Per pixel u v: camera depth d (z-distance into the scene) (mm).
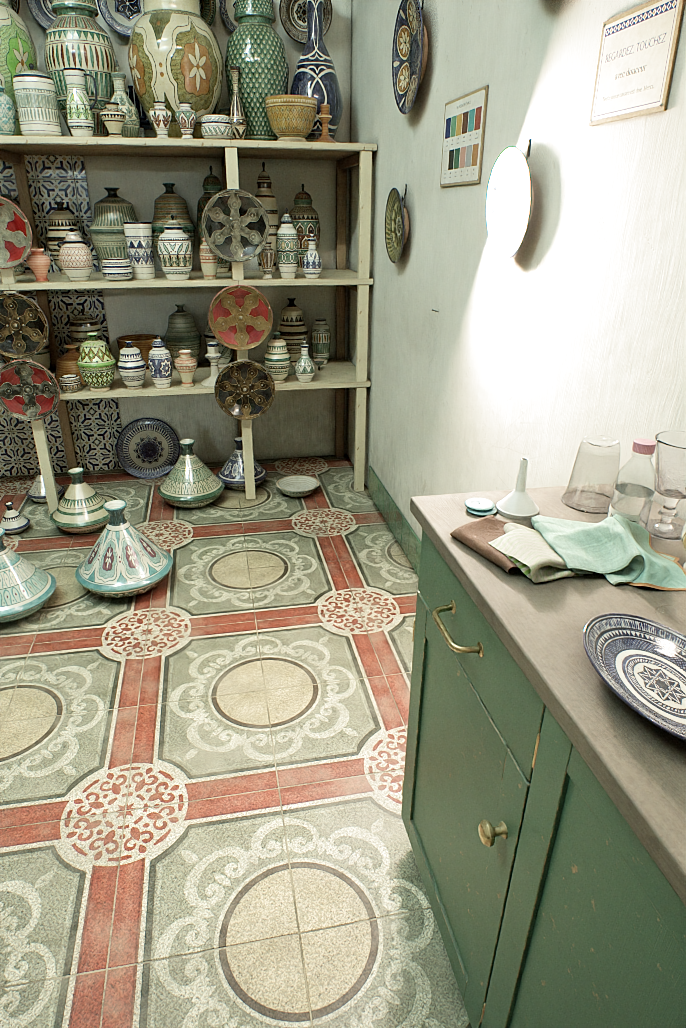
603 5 1136
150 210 3062
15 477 3453
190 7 2450
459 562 909
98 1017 1133
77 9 2427
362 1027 1125
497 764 865
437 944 1259
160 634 2185
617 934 615
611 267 1185
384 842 1468
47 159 2882
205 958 1230
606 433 1245
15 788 1591
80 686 1940
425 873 1270
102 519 2834
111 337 3275
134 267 2738
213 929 1281
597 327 1245
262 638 2171
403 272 2442
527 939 812
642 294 1106
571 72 1253
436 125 1984
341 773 1650
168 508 3109
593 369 1270
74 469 2833
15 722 1798
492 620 805
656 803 536
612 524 905
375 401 3031
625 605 811
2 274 2571
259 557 2678
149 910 1315
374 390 3033
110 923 1289
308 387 3024
